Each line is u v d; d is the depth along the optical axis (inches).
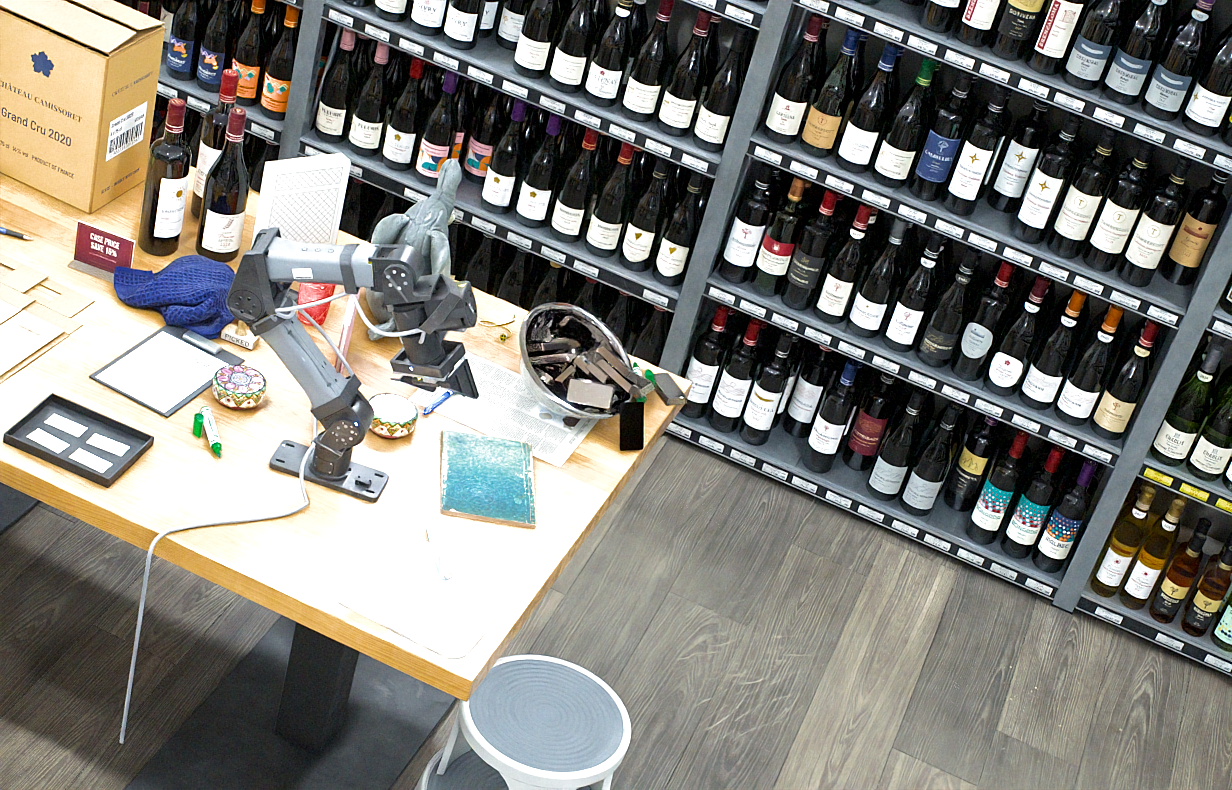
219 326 145.46
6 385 136.24
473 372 150.10
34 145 154.13
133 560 170.93
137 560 171.05
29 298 144.19
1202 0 167.68
